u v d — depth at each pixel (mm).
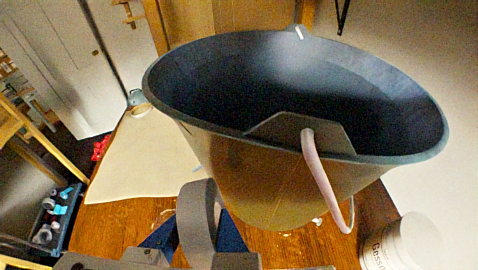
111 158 416
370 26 266
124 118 525
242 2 448
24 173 1024
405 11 180
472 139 149
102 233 301
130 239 295
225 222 104
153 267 62
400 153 128
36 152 2011
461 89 146
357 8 276
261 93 314
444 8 124
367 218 297
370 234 259
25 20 707
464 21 110
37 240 985
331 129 58
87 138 1984
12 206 896
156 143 431
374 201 315
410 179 282
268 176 117
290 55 252
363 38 301
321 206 164
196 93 233
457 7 110
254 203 182
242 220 303
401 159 68
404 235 169
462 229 176
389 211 301
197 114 246
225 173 146
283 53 252
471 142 151
